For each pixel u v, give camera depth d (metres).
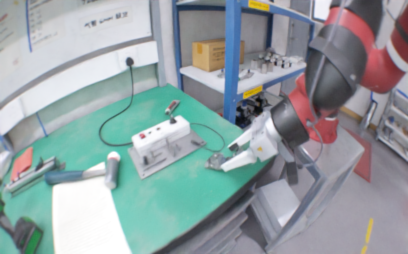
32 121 0.474
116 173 0.383
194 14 0.853
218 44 0.812
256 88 0.741
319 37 0.162
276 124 0.319
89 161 0.435
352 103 2.097
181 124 0.512
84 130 0.568
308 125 0.270
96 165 0.425
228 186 0.383
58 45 0.444
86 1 0.445
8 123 0.324
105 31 0.572
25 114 0.390
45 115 0.525
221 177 0.405
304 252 0.802
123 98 0.806
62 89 0.508
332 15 0.142
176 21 0.753
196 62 0.912
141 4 0.619
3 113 0.290
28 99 0.391
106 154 0.465
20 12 0.222
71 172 0.350
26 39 0.308
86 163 0.427
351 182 1.177
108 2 0.515
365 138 1.682
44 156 0.428
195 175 0.412
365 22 0.108
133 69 0.778
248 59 1.109
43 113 0.513
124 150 0.482
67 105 0.601
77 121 0.626
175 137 0.505
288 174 0.336
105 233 0.268
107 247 0.243
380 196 0.926
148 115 0.645
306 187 1.241
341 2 0.123
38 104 0.438
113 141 0.516
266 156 0.334
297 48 1.931
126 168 0.424
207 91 1.189
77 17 0.453
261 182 1.339
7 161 0.145
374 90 0.319
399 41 0.152
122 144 0.495
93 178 0.384
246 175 0.407
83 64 0.538
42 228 0.218
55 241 0.209
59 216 0.266
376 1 0.085
